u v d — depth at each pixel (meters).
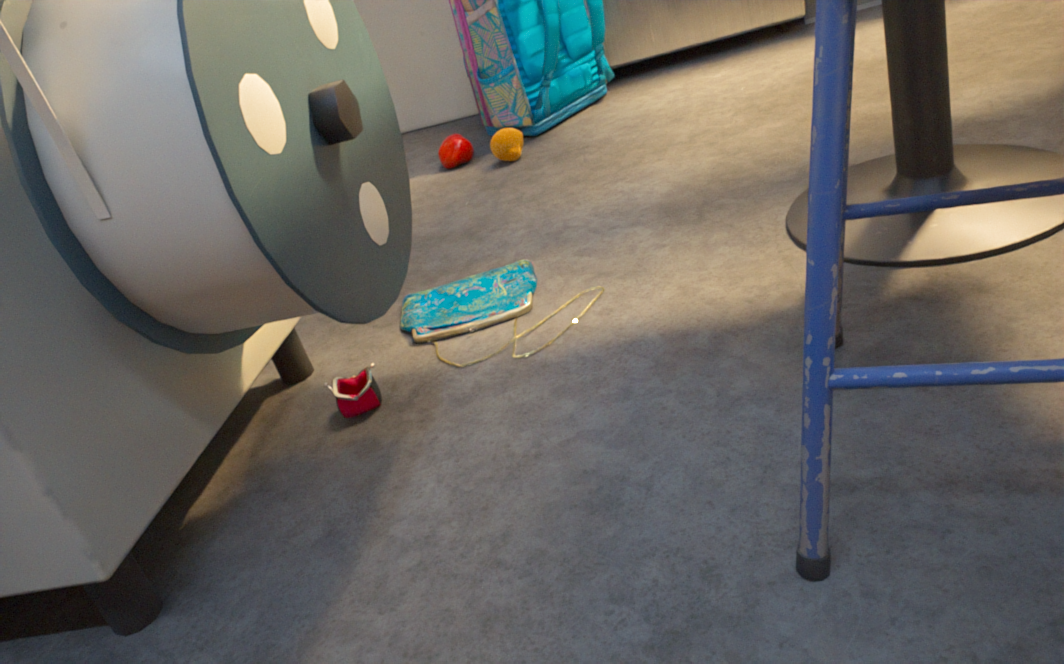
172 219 0.721
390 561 0.868
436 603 0.799
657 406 0.968
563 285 1.310
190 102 0.682
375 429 1.097
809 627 0.666
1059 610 0.626
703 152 1.646
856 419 0.857
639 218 1.455
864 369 0.629
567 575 0.782
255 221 0.699
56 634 0.924
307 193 0.794
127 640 0.881
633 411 0.972
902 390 0.877
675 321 1.121
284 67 0.799
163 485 0.888
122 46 0.696
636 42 2.231
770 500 0.793
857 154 1.428
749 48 2.213
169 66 0.684
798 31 2.218
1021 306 0.945
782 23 2.266
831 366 0.633
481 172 1.947
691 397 0.965
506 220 1.630
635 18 2.203
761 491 0.806
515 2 1.937
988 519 0.709
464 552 0.848
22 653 0.914
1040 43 1.634
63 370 0.791
